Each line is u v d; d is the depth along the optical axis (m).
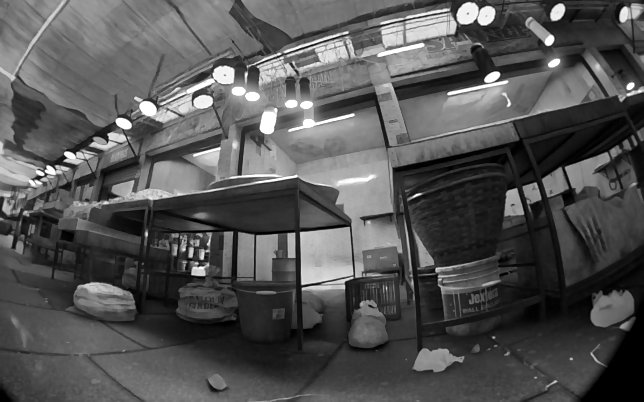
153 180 4.362
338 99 3.111
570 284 0.498
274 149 4.692
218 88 3.120
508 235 3.210
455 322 0.636
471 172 0.814
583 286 0.455
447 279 0.826
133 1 1.859
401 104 3.761
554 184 3.070
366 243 4.298
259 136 4.138
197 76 3.044
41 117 3.239
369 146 5.014
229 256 2.770
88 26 1.977
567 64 2.092
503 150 0.819
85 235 1.235
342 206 4.803
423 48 2.788
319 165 5.437
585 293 0.427
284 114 3.383
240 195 1.306
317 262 4.494
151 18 2.086
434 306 1.254
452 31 2.645
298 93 3.273
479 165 0.803
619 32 1.354
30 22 1.596
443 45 2.683
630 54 1.207
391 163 0.983
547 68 2.264
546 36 1.234
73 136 4.155
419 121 4.191
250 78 1.912
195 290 1.314
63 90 2.735
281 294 1.049
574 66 2.064
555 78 2.650
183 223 2.357
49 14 1.636
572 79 2.208
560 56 2.019
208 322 1.208
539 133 0.754
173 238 4.175
